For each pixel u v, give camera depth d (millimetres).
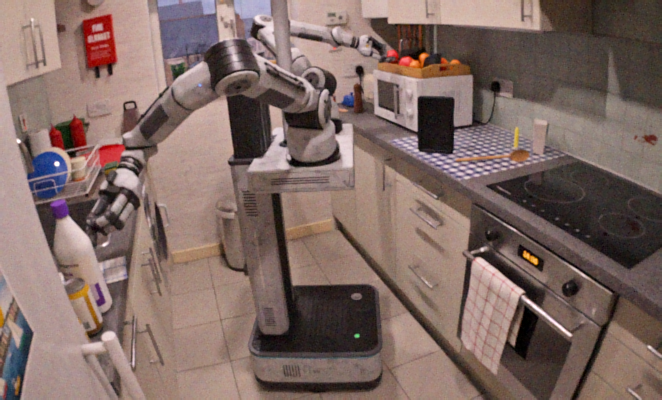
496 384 1375
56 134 1814
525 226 1095
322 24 2531
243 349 1947
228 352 1931
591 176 1323
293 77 993
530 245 1085
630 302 791
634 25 1107
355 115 2373
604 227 991
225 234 2534
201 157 2560
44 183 1435
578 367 924
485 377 1444
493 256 1260
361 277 2474
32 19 1052
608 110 1322
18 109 1632
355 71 2700
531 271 1093
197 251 2741
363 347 1574
